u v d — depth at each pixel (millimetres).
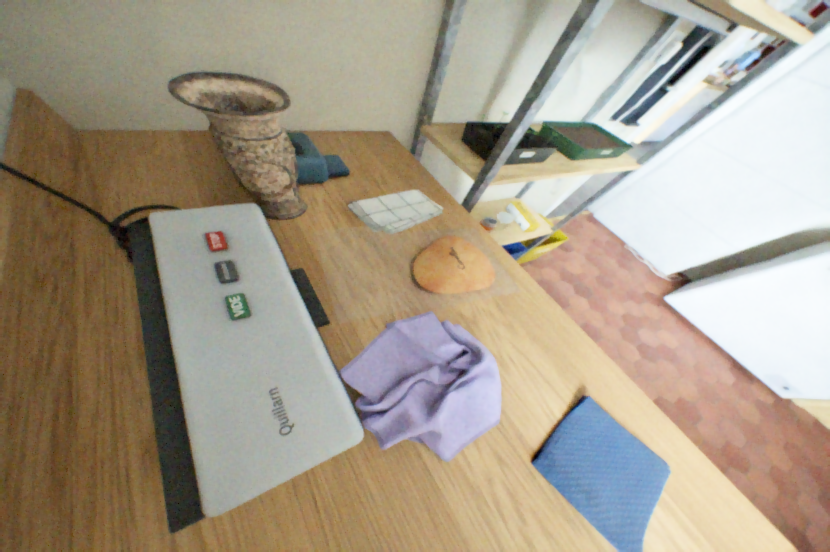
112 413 234
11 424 184
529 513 257
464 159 606
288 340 231
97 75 384
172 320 220
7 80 356
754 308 1425
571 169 706
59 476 196
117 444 223
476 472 268
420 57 533
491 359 316
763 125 1375
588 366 375
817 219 1342
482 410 304
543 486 274
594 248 2018
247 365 212
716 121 1526
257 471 176
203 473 170
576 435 307
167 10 353
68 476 201
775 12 422
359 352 315
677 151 1723
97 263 309
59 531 182
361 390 276
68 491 197
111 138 436
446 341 332
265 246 284
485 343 360
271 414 196
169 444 188
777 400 1509
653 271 2009
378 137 634
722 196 1596
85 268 303
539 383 342
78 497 201
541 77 380
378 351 318
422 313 367
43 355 224
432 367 309
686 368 1501
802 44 542
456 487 257
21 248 250
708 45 753
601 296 1707
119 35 357
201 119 486
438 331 344
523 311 409
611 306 1672
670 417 1290
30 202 283
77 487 204
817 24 517
